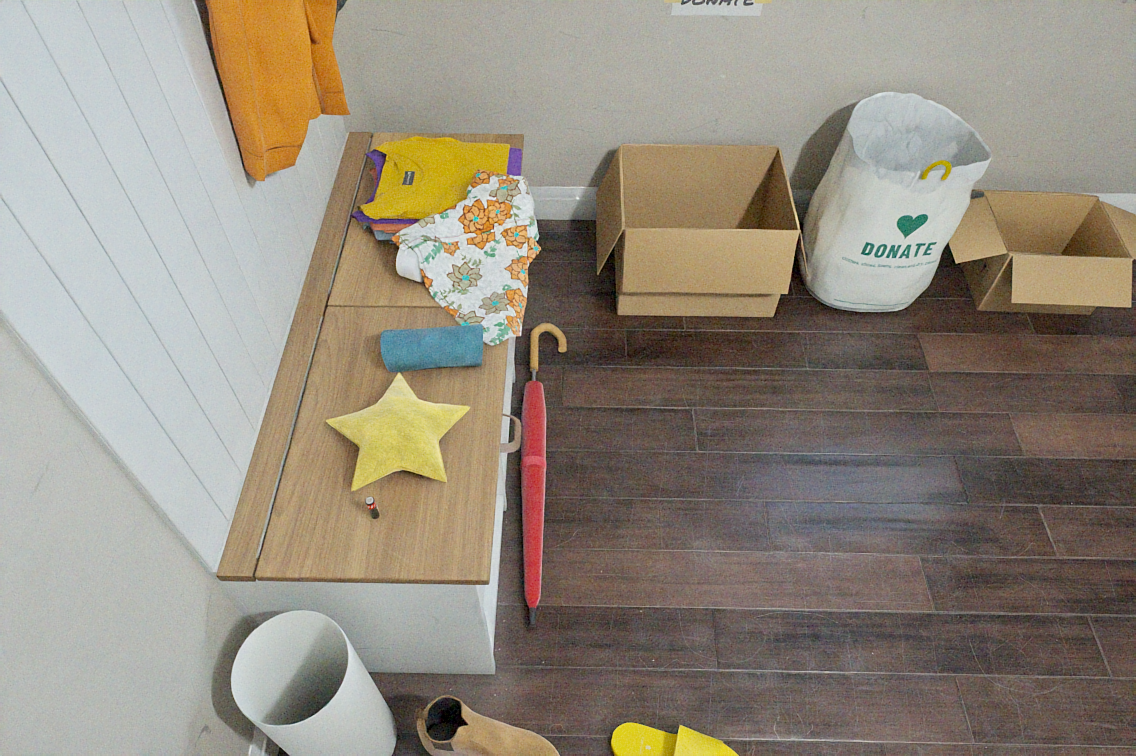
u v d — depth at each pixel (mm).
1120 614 1641
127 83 956
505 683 1557
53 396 845
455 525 1255
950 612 1644
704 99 2070
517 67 2009
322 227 1677
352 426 1293
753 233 1904
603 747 1486
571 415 1946
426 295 1558
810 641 1607
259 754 1398
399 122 2142
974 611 1645
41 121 803
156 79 1027
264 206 1385
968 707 1530
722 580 1687
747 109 2091
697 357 2057
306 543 1236
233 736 1315
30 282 790
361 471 1251
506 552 1726
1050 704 1533
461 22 1919
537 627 1625
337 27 1830
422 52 1982
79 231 867
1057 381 2009
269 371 1419
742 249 1926
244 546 1233
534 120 2129
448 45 1966
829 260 2046
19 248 774
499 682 1559
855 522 1769
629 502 1800
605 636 1614
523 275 1591
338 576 1204
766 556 1720
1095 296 1983
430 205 1608
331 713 1152
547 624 1629
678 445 1893
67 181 846
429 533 1246
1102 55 1955
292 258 1527
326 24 1272
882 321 2132
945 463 1862
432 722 1455
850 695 1543
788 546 1734
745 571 1699
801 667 1576
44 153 809
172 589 1105
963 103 2066
